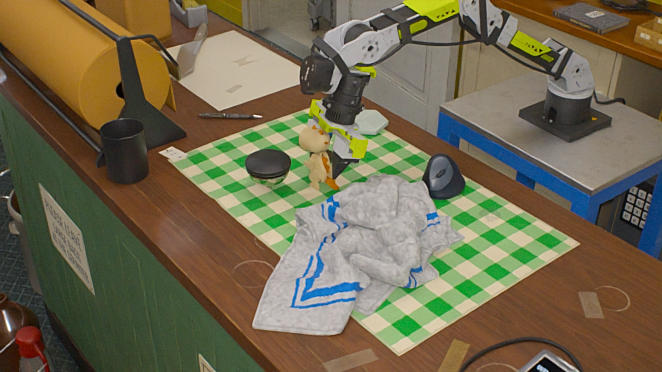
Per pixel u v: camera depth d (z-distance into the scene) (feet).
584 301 3.918
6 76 6.087
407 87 11.196
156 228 4.411
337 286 3.796
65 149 5.141
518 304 3.898
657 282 4.045
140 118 4.982
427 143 5.246
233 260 4.176
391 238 4.092
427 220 4.315
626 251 4.267
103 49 4.767
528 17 7.925
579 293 3.970
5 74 6.118
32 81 6.011
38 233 7.065
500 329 3.746
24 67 6.230
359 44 4.266
